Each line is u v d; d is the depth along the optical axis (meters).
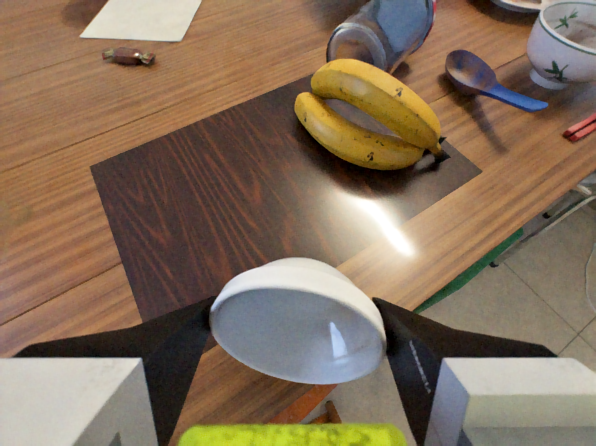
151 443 0.069
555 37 0.261
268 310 0.141
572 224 1.066
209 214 0.235
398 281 0.208
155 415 0.071
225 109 0.298
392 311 0.106
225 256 0.217
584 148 0.270
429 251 0.219
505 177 0.253
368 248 0.220
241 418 0.168
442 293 0.545
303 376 0.134
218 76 0.325
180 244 0.222
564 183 0.250
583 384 0.060
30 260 0.217
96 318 0.196
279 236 0.225
